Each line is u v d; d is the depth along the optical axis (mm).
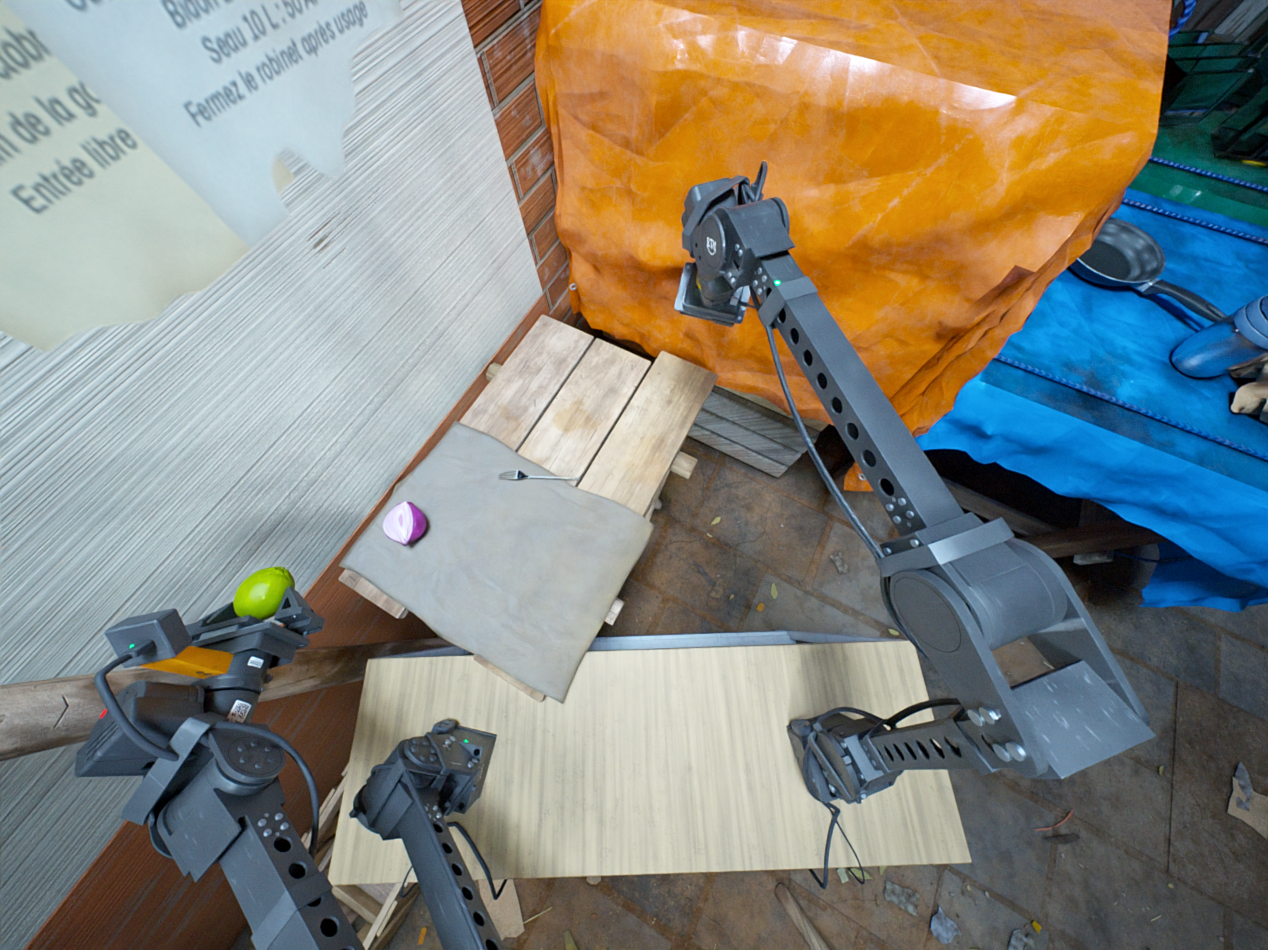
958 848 618
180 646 384
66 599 456
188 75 364
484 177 709
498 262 837
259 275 481
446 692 702
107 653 517
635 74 596
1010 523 1315
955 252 564
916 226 564
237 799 356
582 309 1105
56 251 343
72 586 455
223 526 576
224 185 417
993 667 246
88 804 582
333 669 687
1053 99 453
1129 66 475
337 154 494
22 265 332
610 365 905
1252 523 752
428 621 712
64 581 447
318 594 800
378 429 751
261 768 377
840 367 343
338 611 876
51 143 319
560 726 682
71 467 412
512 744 673
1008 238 532
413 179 596
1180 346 800
